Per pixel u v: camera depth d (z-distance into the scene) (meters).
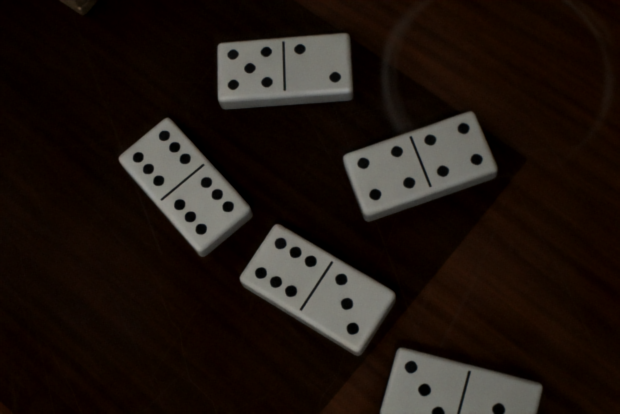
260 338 0.373
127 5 0.420
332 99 0.386
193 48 0.409
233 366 0.372
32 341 0.392
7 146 0.415
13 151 0.414
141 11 0.418
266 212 0.385
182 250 0.388
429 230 0.369
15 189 0.410
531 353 0.350
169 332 0.381
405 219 0.372
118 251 0.393
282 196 0.385
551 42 0.377
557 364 0.347
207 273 0.384
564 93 0.371
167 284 0.386
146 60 0.412
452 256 0.365
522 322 0.354
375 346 0.363
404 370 0.350
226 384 0.371
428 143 0.368
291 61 0.388
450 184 0.363
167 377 0.377
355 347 0.356
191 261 0.386
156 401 0.375
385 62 0.390
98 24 0.421
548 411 0.344
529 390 0.339
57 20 0.426
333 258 0.365
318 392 0.363
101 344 0.385
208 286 0.382
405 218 0.372
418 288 0.365
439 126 0.369
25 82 0.421
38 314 0.394
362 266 0.371
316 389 0.364
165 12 0.416
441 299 0.362
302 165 0.386
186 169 0.386
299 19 0.402
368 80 0.389
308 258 0.367
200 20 0.411
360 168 0.372
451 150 0.366
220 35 0.408
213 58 0.406
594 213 0.358
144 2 0.419
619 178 0.359
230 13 0.409
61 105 0.415
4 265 0.402
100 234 0.397
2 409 0.387
